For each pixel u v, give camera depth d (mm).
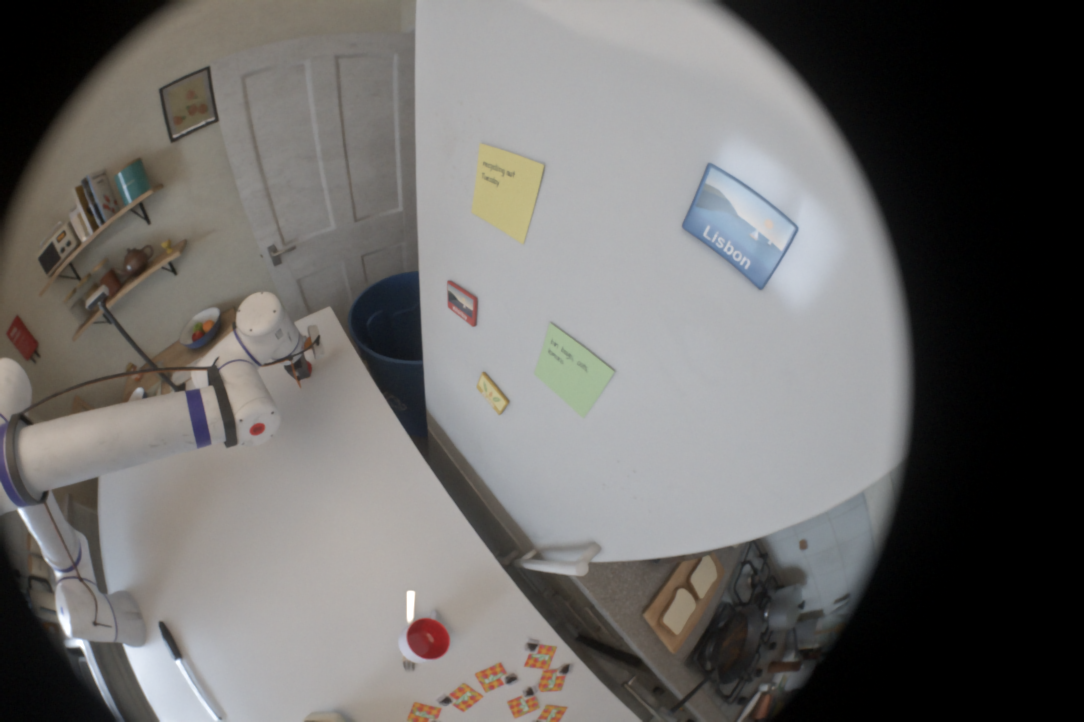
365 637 393
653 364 164
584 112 103
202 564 420
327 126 759
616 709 230
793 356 65
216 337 1085
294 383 762
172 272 836
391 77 693
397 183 1169
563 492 352
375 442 665
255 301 424
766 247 59
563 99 106
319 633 384
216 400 326
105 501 414
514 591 463
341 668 339
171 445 260
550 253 199
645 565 454
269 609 396
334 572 474
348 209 1134
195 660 241
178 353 1023
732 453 120
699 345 125
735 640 204
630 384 190
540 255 209
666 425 171
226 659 280
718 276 96
